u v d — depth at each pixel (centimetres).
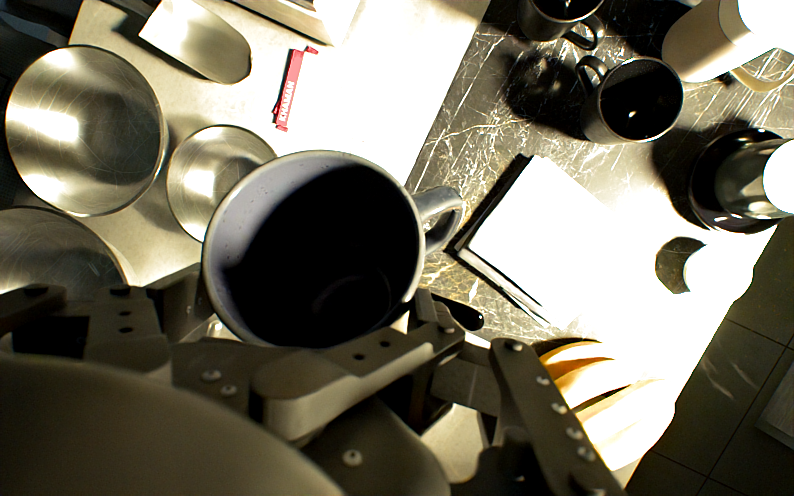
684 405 135.4
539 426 7.1
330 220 20.9
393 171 50.4
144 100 50.4
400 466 5.8
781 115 46.7
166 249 53.2
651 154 48.0
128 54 51.1
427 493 5.5
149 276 53.7
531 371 9.1
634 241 48.8
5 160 70.2
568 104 48.1
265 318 17.8
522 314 50.8
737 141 46.4
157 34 49.2
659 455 137.6
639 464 138.3
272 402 5.7
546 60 47.8
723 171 43.7
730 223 47.3
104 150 52.1
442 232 20.9
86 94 50.0
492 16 47.7
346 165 15.8
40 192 46.7
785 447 134.6
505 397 8.4
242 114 50.9
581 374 45.0
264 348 9.0
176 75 51.0
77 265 53.9
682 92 39.2
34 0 72.1
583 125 45.4
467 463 53.4
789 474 135.3
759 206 40.8
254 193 15.8
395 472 5.7
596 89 40.8
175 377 7.3
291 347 9.2
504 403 8.4
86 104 50.8
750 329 131.7
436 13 48.3
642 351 50.3
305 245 22.2
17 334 9.8
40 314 9.6
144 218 53.0
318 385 6.2
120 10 50.6
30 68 45.0
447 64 48.7
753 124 47.0
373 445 6.2
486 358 10.6
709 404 134.8
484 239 48.2
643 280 49.5
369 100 49.2
